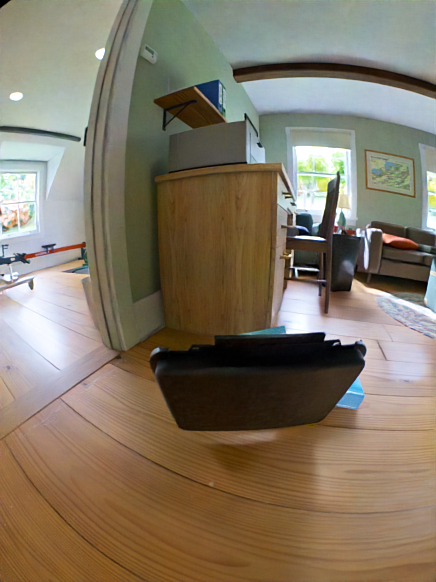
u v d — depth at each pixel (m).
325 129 2.181
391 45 0.534
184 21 0.609
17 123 1.323
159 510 0.282
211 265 0.899
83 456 0.369
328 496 0.298
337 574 0.119
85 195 0.676
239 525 0.260
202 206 0.833
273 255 0.796
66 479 0.292
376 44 0.608
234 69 1.403
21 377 0.583
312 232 2.532
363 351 0.351
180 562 0.176
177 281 0.986
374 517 0.214
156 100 0.723
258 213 0.765
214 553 0.200
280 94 1.850
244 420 0.427
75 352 0.815
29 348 0.784
